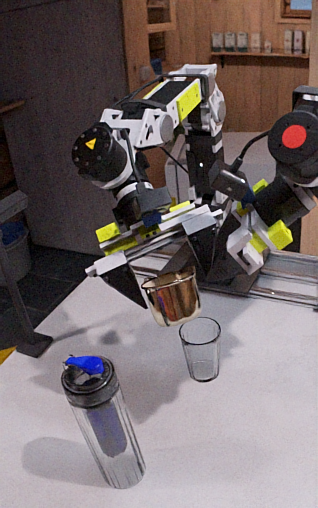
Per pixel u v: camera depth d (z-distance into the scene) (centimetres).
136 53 208.6
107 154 51.5
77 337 87.9
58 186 255.8
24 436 66.8
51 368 80.3
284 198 52.1
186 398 75.5
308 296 96.9
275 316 94.4
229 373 80.6
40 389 75.7
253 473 63.4
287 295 97.1
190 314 57.9
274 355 84.6
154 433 69.1
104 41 195.0
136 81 215.3
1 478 59.7
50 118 229.4
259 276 106.6
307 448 67.1
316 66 143.4
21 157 251.5
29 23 198.0
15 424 68.7
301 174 47.1
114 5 182.8
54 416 70.8
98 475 61.9
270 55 376.9
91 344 86.3
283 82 399.0
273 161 175.0
